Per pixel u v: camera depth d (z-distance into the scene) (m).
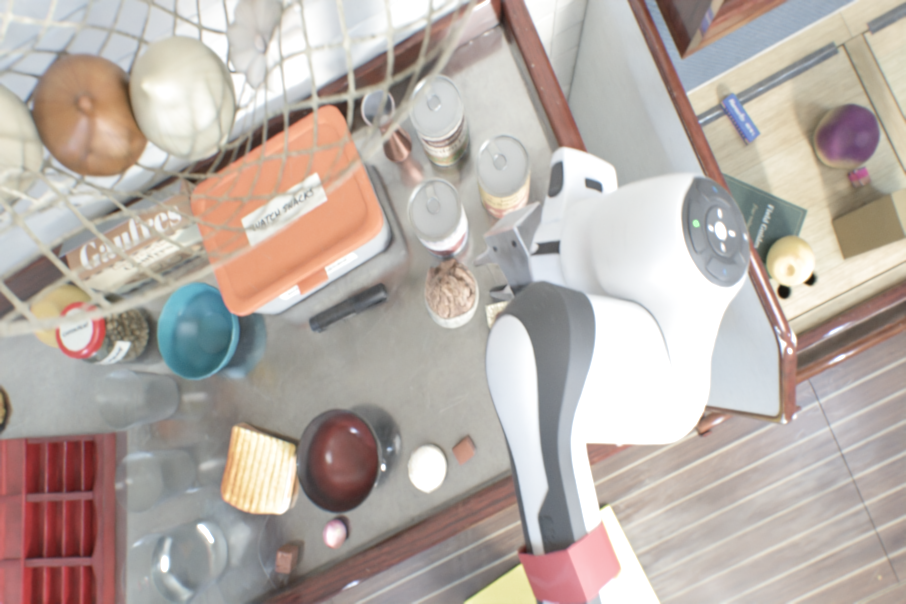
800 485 1.598
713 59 1.153
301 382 0.871
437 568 1.706
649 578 1.629
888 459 1.575
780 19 1.131
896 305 1.532
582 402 0.381
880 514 1.567
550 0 0.908
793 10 1.123
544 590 0.380
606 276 0.449
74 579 0.889
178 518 0.879
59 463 0.908
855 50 1.323
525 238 0.565
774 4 0.750
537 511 0.386
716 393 1.060
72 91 0.376
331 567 0.809
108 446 0.885
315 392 0.867
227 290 0.775
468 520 0.784
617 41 0.897
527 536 0.401
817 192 1.310
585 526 0.364
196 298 0.879
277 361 0.878
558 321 0.382
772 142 1.331
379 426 0.850
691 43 0.736
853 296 1.283
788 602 1.579
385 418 0.850
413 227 0.754
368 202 0.759
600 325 0.396
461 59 0.878
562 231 0.496
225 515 0.870
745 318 0.817
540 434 0.380
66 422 0.915
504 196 0.741
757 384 0.862
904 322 1.310
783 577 1.585
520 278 0.602
